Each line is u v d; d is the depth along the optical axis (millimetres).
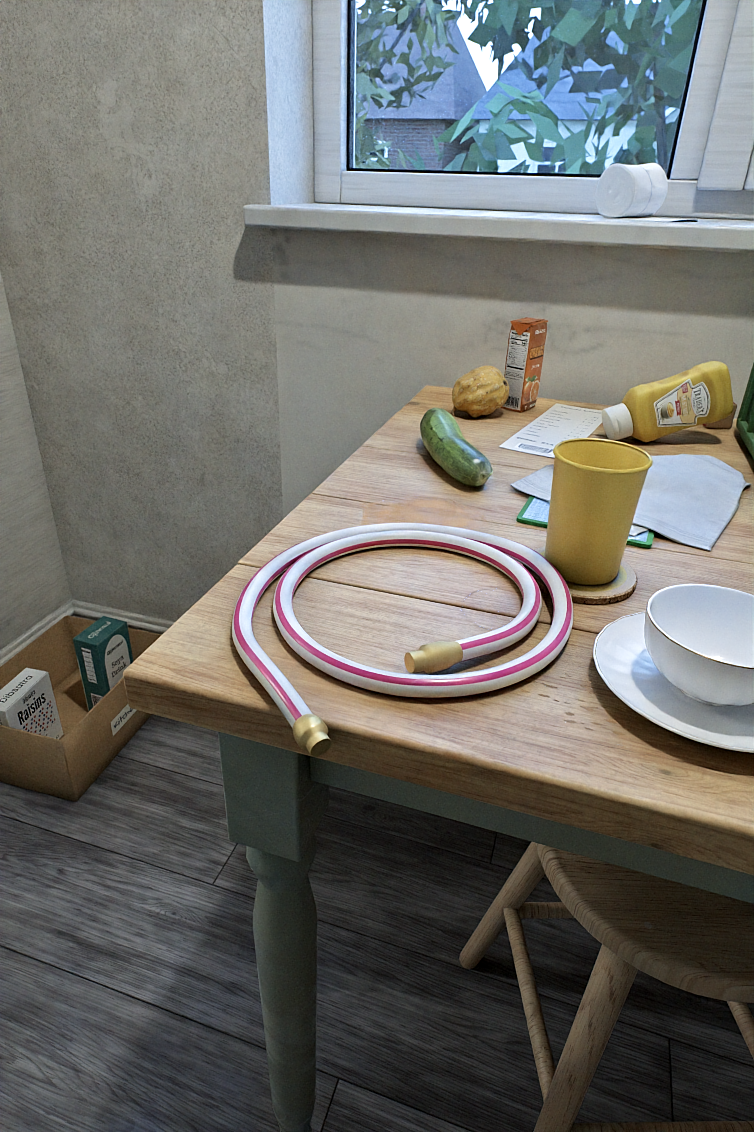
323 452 1242
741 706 426
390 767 407
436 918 1103
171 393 1286
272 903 583
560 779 375
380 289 1082
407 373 1129
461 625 502
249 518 1359
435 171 1163
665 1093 901
